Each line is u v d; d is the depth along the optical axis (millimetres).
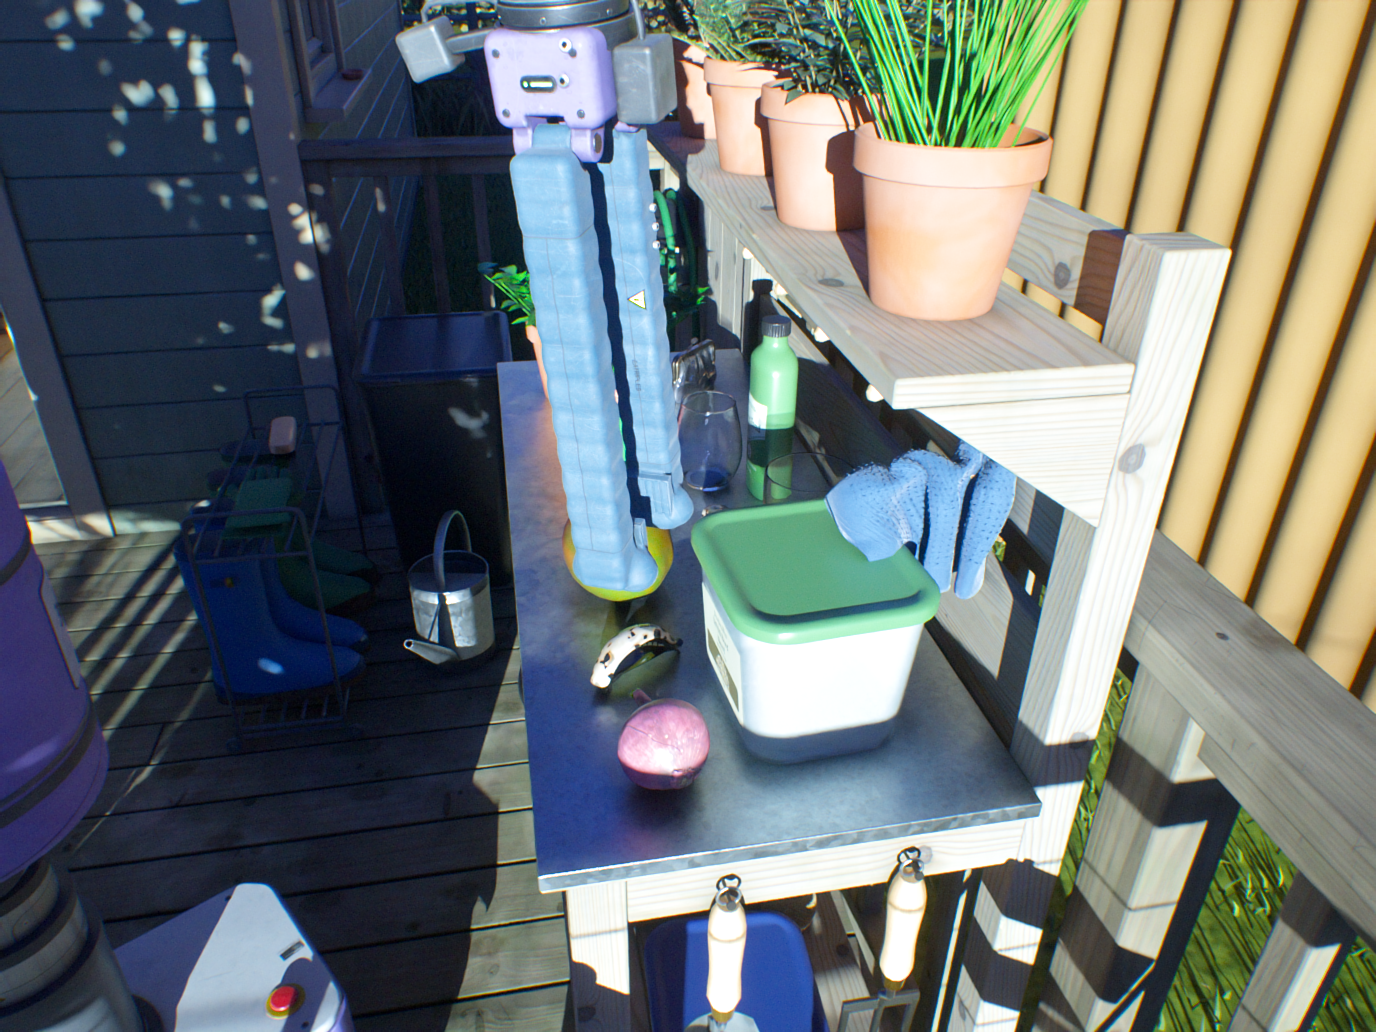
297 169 2372
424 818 1873
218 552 1813
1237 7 1940
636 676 920
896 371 610
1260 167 1971
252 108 2292
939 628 1024
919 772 817
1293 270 1971
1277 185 1948
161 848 1805
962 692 905
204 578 1875
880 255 690
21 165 2276
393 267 2560
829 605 766
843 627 742
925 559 853
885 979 851
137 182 2337
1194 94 2064
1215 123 2018
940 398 610
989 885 901
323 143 2388
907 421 1183
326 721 2023
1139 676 757
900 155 634
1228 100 1984
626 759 769
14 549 876
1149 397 639
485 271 1346
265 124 2313
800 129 859
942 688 910
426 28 498
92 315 2460
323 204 2438
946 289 678
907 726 865
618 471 591
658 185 6958
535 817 771
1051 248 739
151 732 2067
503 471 2371
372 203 3988
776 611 758
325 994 1295
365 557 2419
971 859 832
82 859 1781
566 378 549
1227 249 599
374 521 2825
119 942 1635
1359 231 1863
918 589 786
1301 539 2082
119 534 2749
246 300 2513
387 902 1709
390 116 5137
